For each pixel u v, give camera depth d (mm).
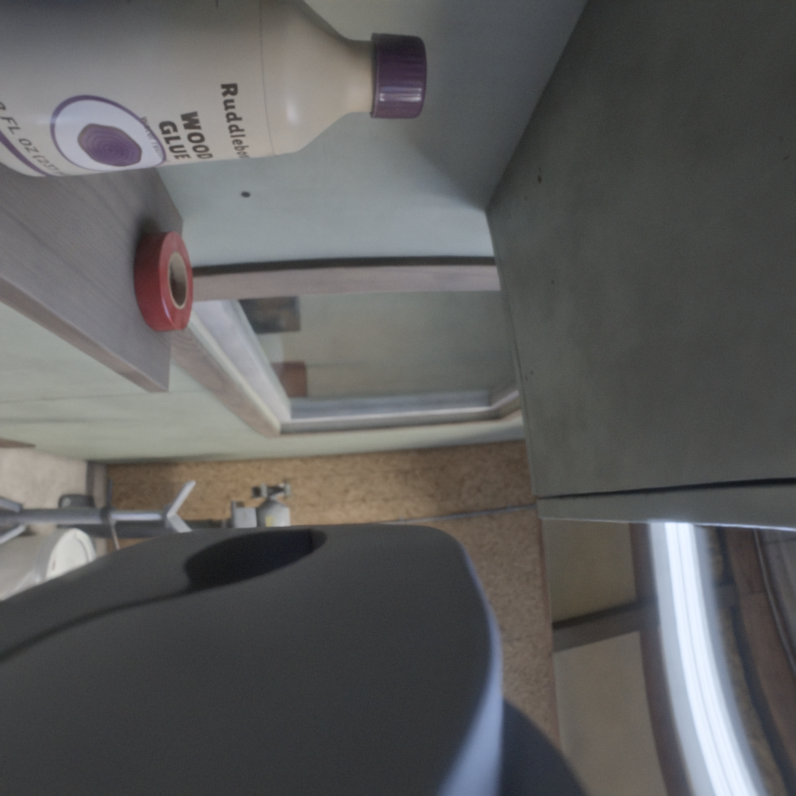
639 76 166
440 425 1559
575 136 223
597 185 210
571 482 263
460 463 2389
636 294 191
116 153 138
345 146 294
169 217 317
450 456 2393
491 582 2239
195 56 118
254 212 357
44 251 162
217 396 903
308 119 144
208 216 352
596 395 233
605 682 2279
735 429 137
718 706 1355
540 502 313
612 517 221
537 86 246
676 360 167
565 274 256
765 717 2269
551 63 229
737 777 1302
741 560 2376
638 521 198
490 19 202
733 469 138
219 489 2219
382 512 2280
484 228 413
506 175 327
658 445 181
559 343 272
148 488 2173
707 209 141
